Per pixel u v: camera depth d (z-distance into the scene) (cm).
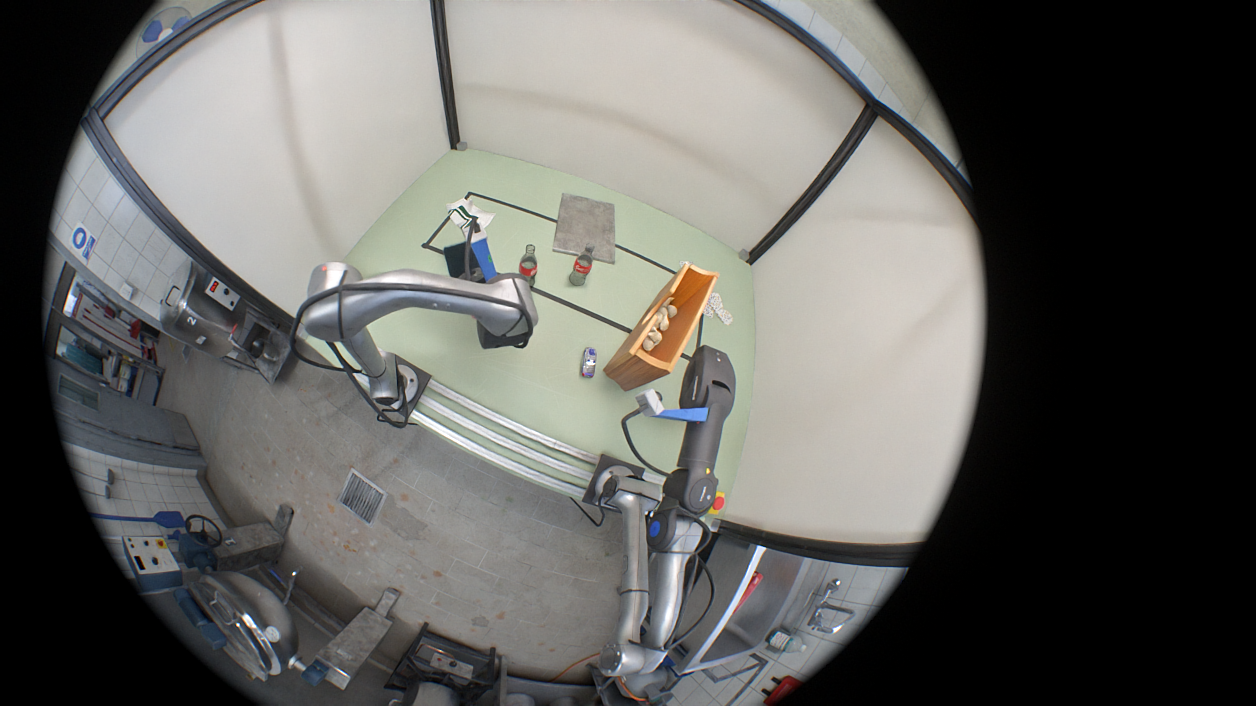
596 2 40.3
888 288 17.5
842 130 24.3
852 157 25.5
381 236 89.4
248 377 146.3
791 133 40.5
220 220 35.1
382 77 58.6
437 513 120.5
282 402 141.6
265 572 67.7
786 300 60.2
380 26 43.5
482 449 58.3
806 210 52.9
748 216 75.4
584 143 89.8
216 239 35.7
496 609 90.4
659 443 59.9
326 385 150.7
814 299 46.2
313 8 22.8
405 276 24.7
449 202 96.8
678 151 73.1
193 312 70.3
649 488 42.4
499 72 74.9
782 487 33.5
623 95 65.9
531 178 103.9
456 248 85.4
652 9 35.4
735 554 50.1
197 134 19.2
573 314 76.6
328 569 90.3
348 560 97.3
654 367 48.3
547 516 121.5
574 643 73.7
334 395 148.1
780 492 33.2
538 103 82.1
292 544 93.3
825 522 15.1
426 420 61.2
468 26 59.3
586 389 67.1
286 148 44.7
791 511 26.2
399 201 97.8
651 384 67.4
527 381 68.0
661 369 46.8
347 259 84.9
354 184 74.5
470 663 58.0
